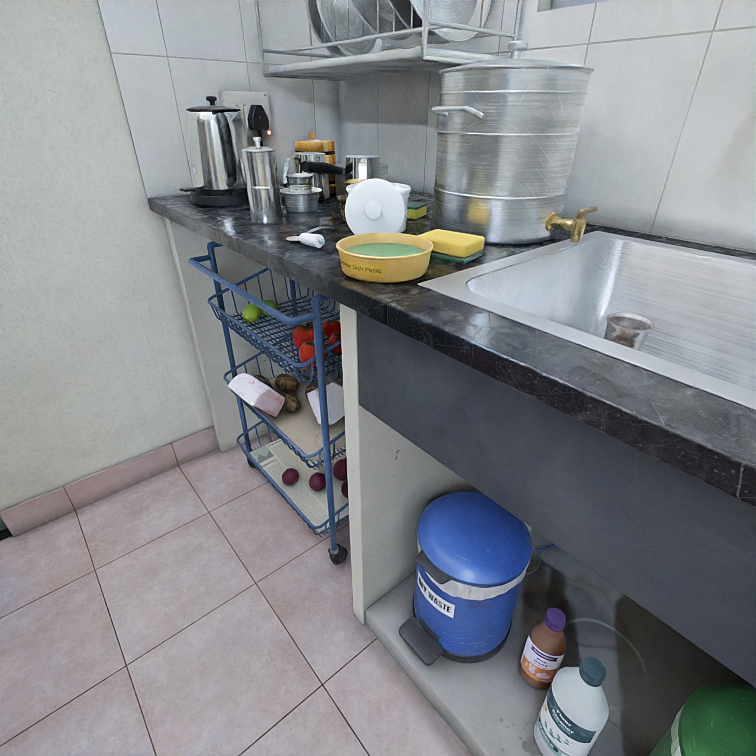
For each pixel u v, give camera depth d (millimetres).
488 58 877
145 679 939
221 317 1206
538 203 726
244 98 1156
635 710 844
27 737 852
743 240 730
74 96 973
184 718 880
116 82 1009
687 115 732
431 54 790
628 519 405
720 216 743
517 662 916
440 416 564
